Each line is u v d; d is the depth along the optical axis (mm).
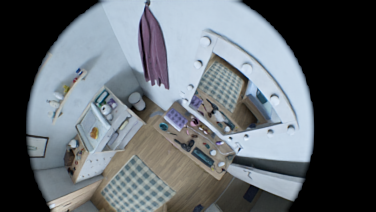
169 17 222
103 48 537
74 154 812
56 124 500
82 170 837
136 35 437
